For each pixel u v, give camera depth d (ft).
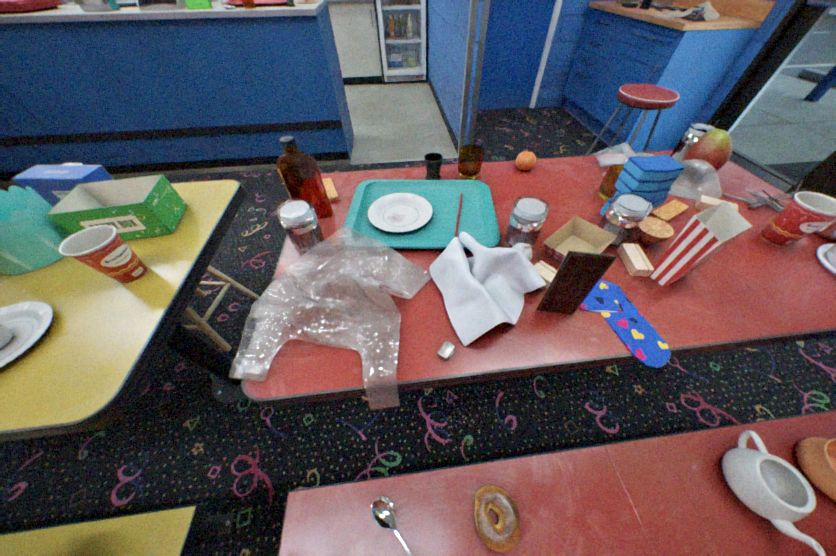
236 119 6.934
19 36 5.402
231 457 3.379
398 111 10.718
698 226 1.651
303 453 3.402
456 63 7.477
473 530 1.854
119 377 1.581
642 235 2.169
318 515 1.908
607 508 1.924
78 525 1.881
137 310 1.878
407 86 12.716
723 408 3.710
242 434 3.540
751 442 2.177
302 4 5.990
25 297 1.954
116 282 2.039
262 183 7.410
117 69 5.945
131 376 1.596
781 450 2.141
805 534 1.833
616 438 3.488
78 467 3.322
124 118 6.634
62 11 5.457
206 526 2.762
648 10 7.197
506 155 8.353
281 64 6.213
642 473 2.051
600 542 1.813
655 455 2.124
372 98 11.693
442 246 2.175
